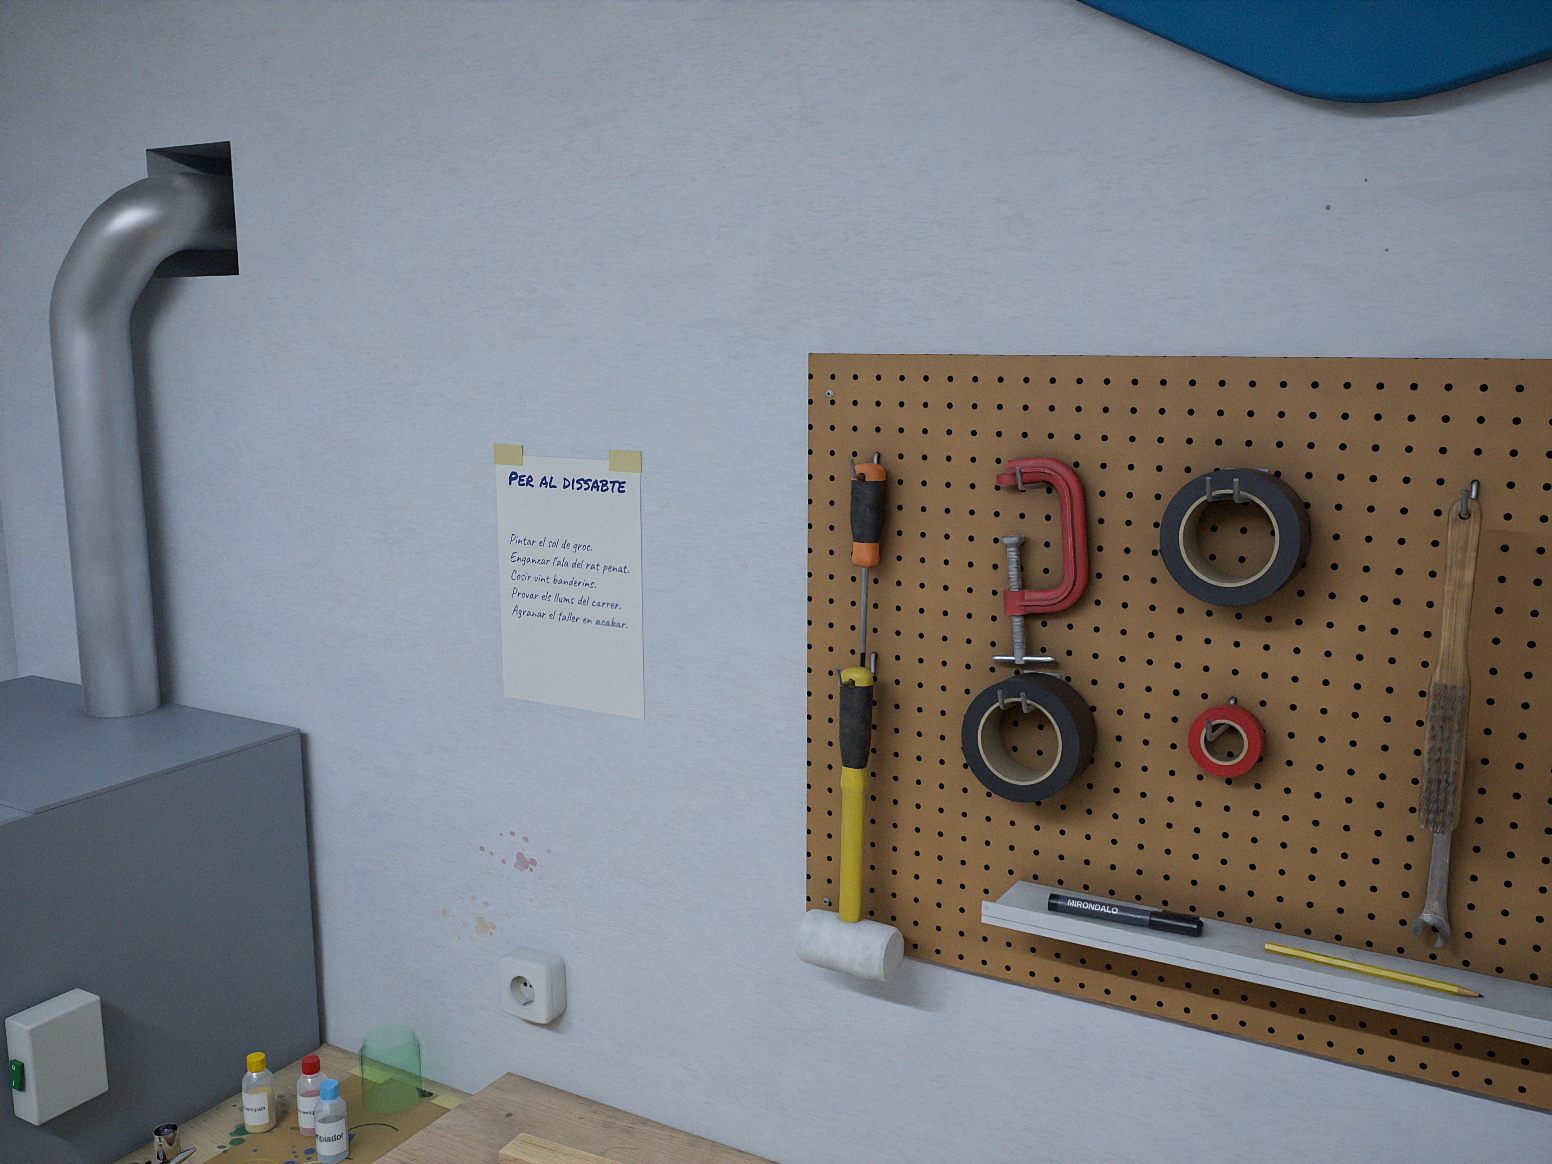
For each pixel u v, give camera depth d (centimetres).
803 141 142.0
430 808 183.9
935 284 137.2
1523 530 112.9
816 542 145.9
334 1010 200.1
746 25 143.2
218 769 180.4
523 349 164.2
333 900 196.5
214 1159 172.9
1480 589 115.1
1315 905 125.9
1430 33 108.8
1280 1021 129.1
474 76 161.7
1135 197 126.3
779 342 147.0
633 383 157.1
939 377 136.2
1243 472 117.8
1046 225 130.8
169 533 202.1
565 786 171.5
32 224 206.9
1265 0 114.4
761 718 155.5
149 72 189.1
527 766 174.1
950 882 144.2
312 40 173.4
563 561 166.0
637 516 159.5
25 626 223.7
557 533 165.8
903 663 143.0
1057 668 134.7
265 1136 177.8
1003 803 139.8
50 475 214.2
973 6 131.0
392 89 168.1
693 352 152.5
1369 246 117.3
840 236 141.5
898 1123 154.6
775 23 141.5
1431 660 117.8
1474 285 113.9
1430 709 110.0
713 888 162.5
